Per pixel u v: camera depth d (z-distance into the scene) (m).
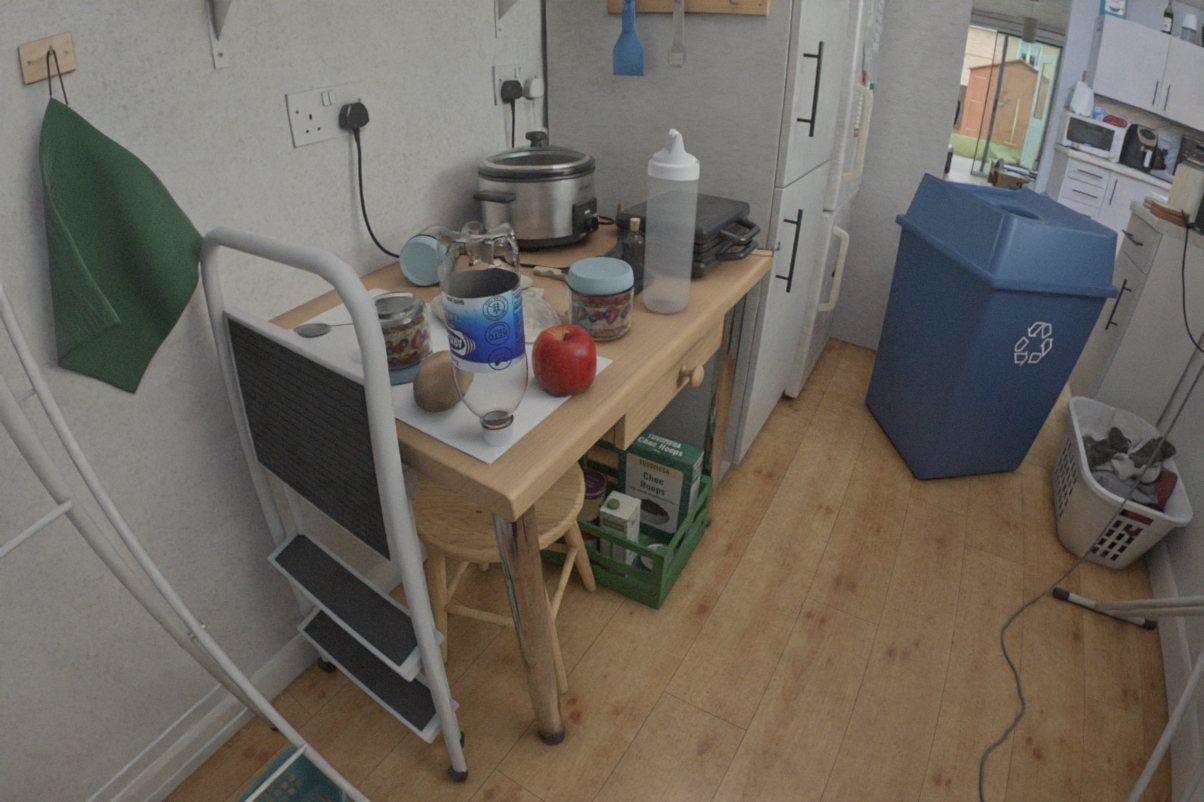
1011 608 1.188
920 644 1.135
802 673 1.100
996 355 1.315
